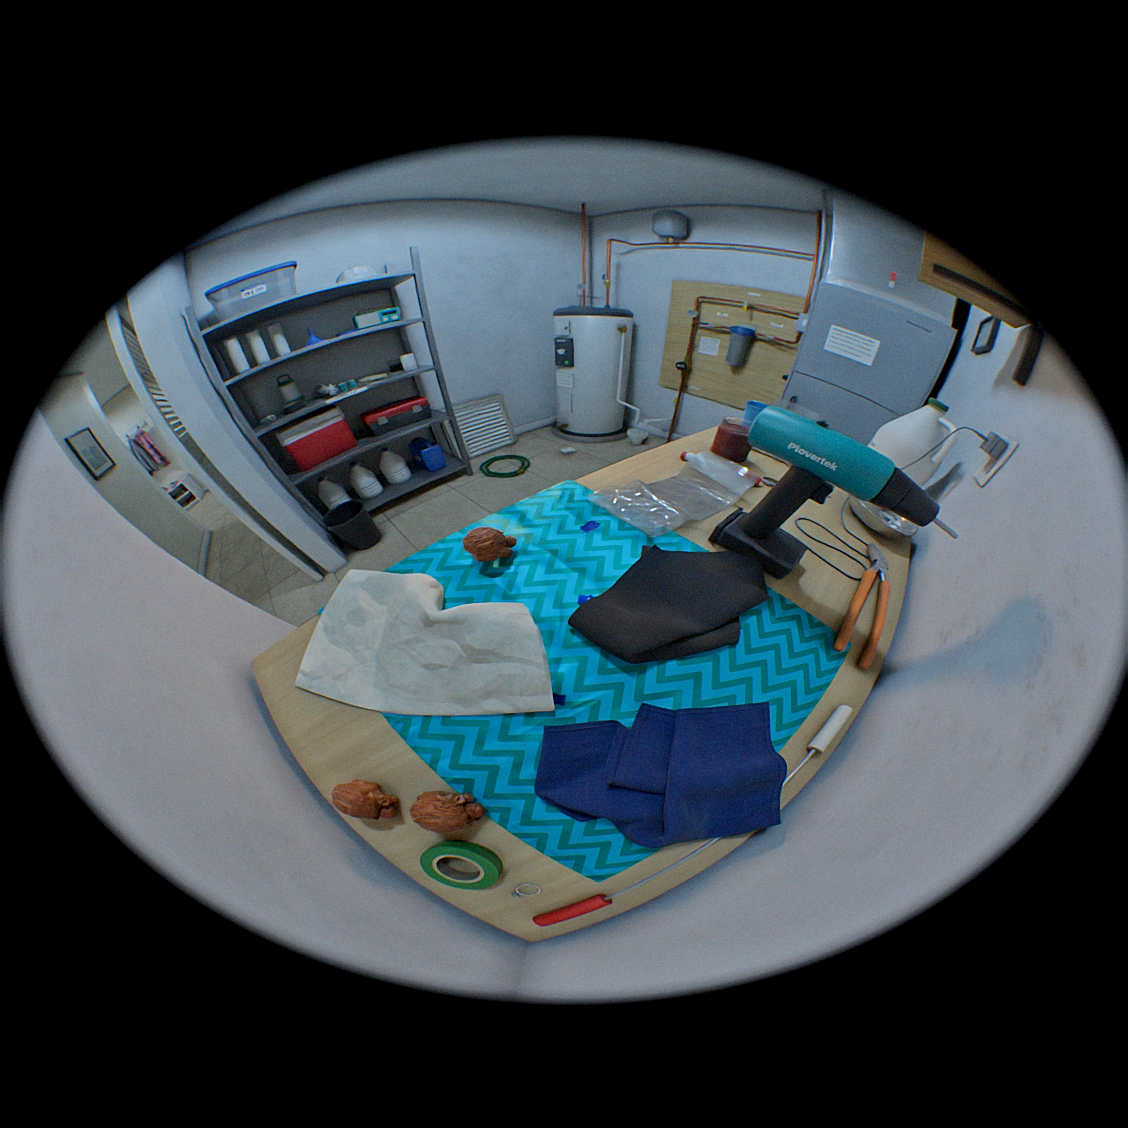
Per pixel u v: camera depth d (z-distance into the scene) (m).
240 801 0.075
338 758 0.180
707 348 1.337
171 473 1.751
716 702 0.222
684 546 0.335
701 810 0.147
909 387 0.489
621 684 0.238
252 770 0.119
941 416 0.223
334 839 0.108
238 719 0.160
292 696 0.215
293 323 0.596
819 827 0.096
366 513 1.369
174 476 1.818
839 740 0.180
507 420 2.008
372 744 0.195
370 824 0.137
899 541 0.349
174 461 1.693
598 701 0.229
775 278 0.602
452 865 0.117
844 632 0.242
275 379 0.815
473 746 0.201
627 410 2.268
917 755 0.090
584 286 1.103
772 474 0.447
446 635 0.216
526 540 0.343
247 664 0.244
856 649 0.242
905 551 0.335
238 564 1.450
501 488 1.793
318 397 1.029
